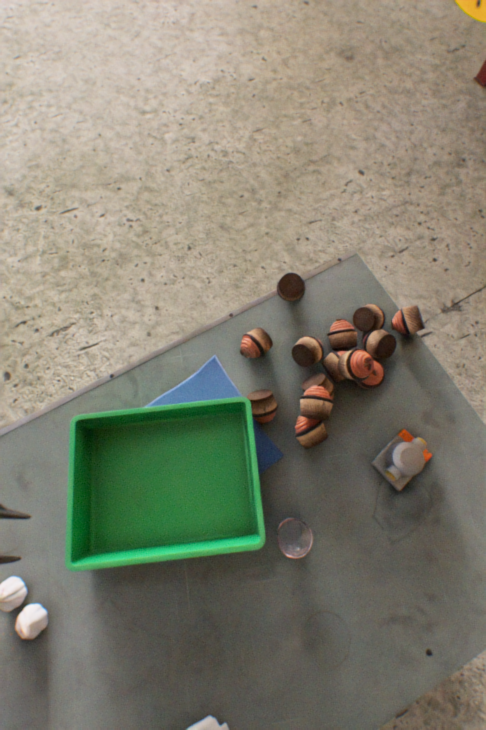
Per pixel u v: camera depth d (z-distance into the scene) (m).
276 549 0.736
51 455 0.795
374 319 0.815
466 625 0.694
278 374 0.845
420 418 0.812
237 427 0.801
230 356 0.859
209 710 0.659
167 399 0.828
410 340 0.867
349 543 0.738
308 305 0.897
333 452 0.792
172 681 0.672
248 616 0.702
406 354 0.857
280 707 0.659
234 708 0.659
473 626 0.693
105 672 0.677
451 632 0.691
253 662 0.680
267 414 0.764
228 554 0.734
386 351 0.811
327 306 0.896
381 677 0.671
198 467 0.778
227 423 0.804
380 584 0.716
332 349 0.841
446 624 0.695
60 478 0.781
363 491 0.767
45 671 0.678
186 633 0.694
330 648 0.685
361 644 0.686
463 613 0.700
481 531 0.742
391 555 0.731
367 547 0.735
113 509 0.756
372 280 0.916
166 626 0.698
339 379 0.803
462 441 0.796
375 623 0.696
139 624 0.699
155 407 0.746
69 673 0.677
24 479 0.781
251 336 0.806
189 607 0.707
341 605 0.706
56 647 0.689
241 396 0.829
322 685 0.668
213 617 0.702
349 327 0.818
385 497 0.763
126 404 0.827
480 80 2.245
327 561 0.729
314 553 0.733
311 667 0.676
